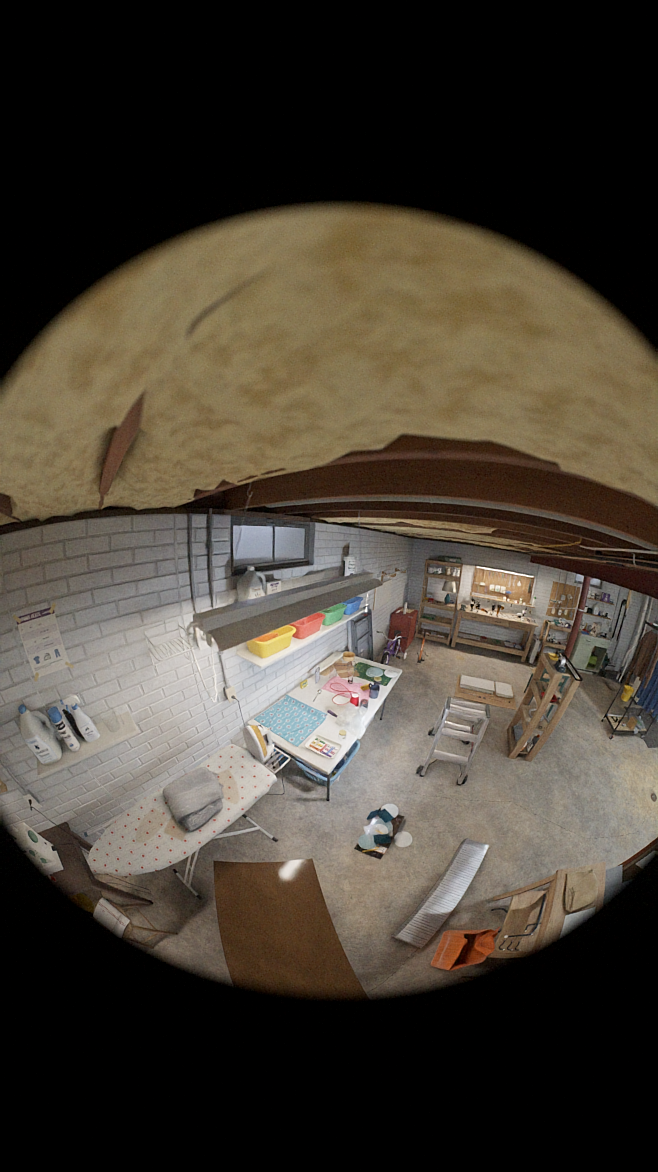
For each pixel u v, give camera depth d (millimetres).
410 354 107
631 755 827
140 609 845
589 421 88
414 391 153
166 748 964
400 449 370
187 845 455
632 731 1064
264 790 881
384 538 3415
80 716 472
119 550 703
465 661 4029
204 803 672
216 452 340
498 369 87
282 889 517
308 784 1675
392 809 1351
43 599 396
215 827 603
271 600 816
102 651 674
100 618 659
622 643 2648
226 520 1189
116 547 686
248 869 606
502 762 1720
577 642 3145
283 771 1791
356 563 2738
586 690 2512
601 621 3001
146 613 873
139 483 445
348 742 1456
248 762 1037
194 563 1077
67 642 508
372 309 64
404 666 3893
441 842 1022
